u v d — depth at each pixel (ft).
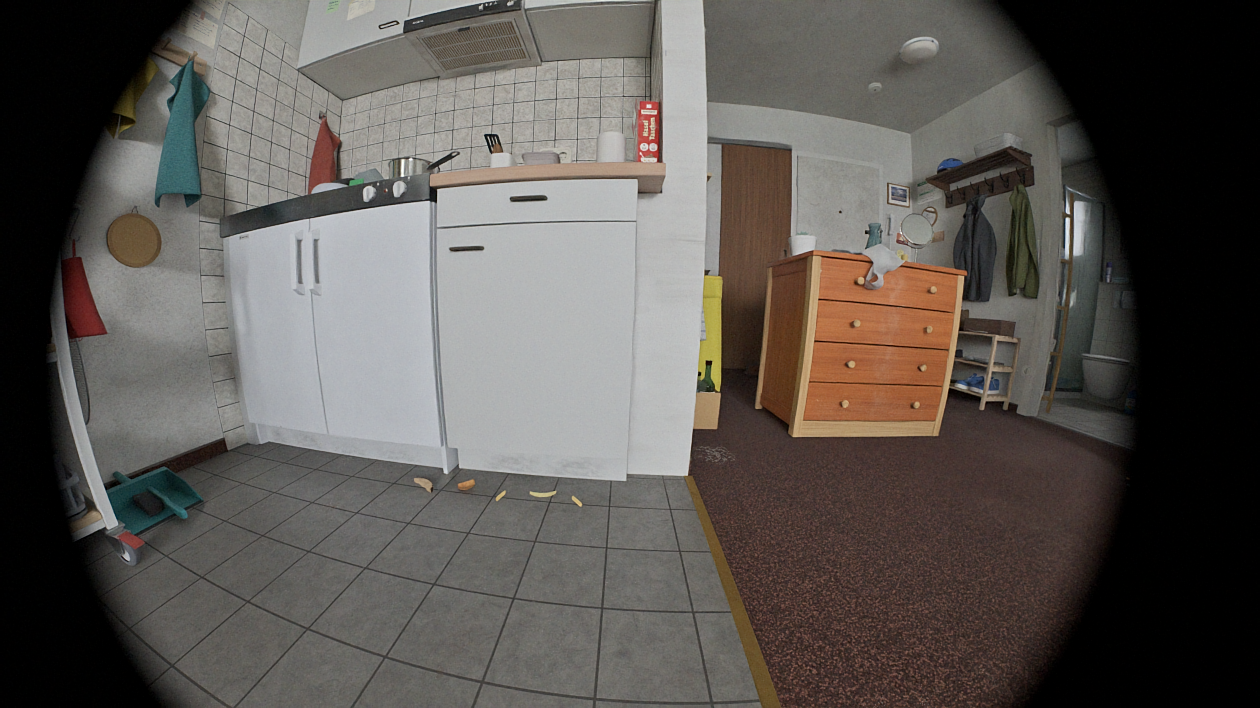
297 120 3.667
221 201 2.865
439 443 3.114
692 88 2.642
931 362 3.987
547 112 4.245
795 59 5.941
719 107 8.233
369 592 1.695
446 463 3.238
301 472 2.977
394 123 4.426
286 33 3.009
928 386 4.059
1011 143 4.285
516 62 3.998
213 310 2.974
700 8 2.453
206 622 1.171
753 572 1.987
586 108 4.191
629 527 2.520
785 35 5.278
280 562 1.766
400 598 1.693
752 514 2.648
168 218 2.281
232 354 3.247
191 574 1.431
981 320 5.618
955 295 3.764
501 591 1.841
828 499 2.793
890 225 8.164
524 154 2.677
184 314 2.619
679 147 2.769
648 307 3.077
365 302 2.910
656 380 3.201
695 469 3.500
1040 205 4.235
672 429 3.280
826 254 3.856
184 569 1.446
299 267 2.908
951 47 4.114
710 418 4.712
